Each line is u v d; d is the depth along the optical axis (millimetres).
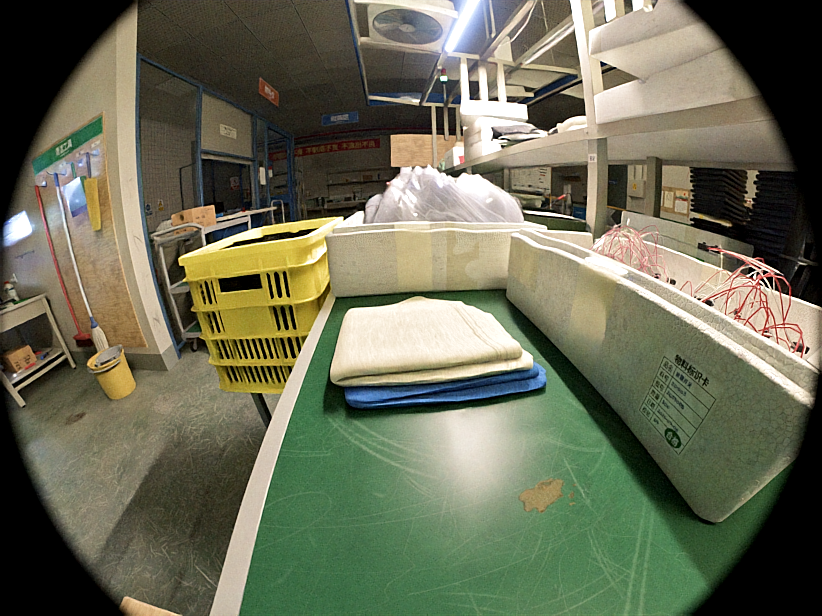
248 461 876
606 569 65
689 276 257
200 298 467
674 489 87
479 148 1240
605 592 55
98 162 750
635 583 53
